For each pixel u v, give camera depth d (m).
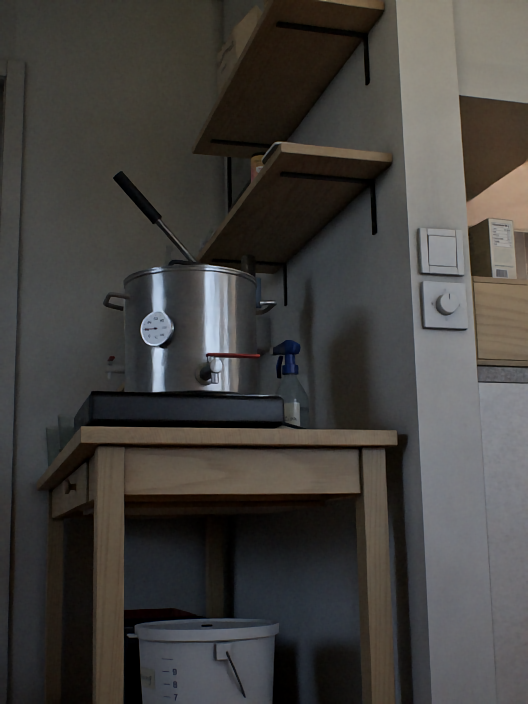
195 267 1.733
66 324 2.988
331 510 2.127
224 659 1.752
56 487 2.633
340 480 1.731
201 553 2.965
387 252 1.876
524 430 1.816
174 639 1.764
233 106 2.339
